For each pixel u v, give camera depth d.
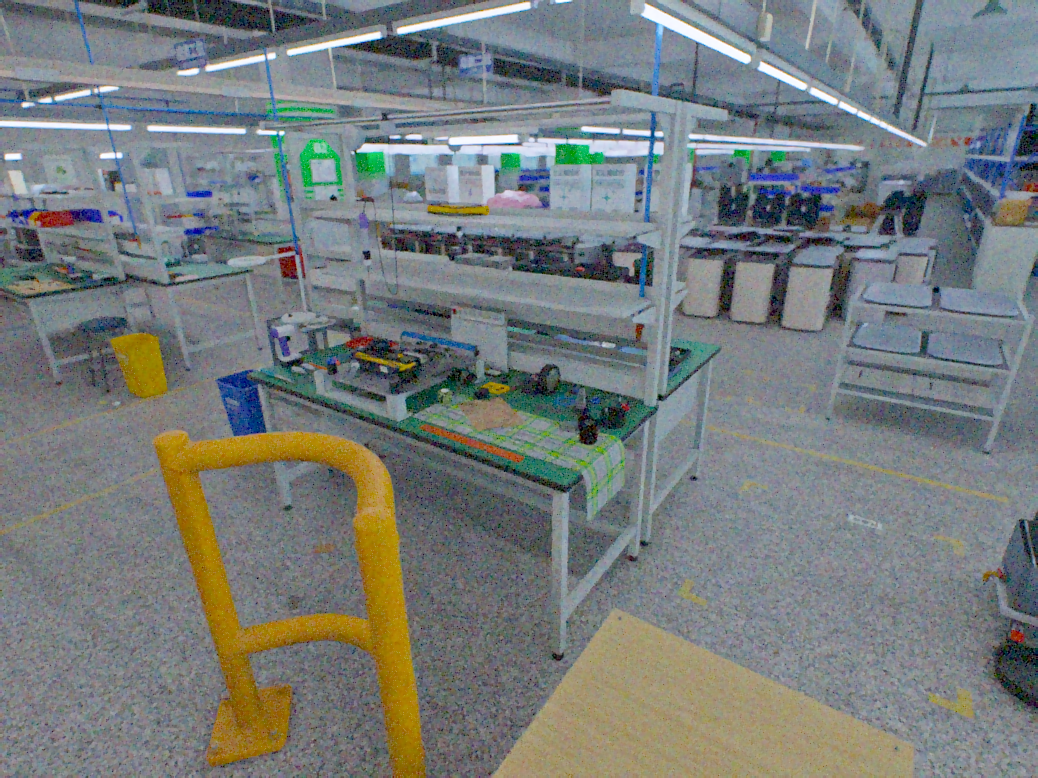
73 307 4.780
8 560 2.635
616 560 2.571
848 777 1.129
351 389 2.495
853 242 6.509
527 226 2.058
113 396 4.500
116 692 1.965
